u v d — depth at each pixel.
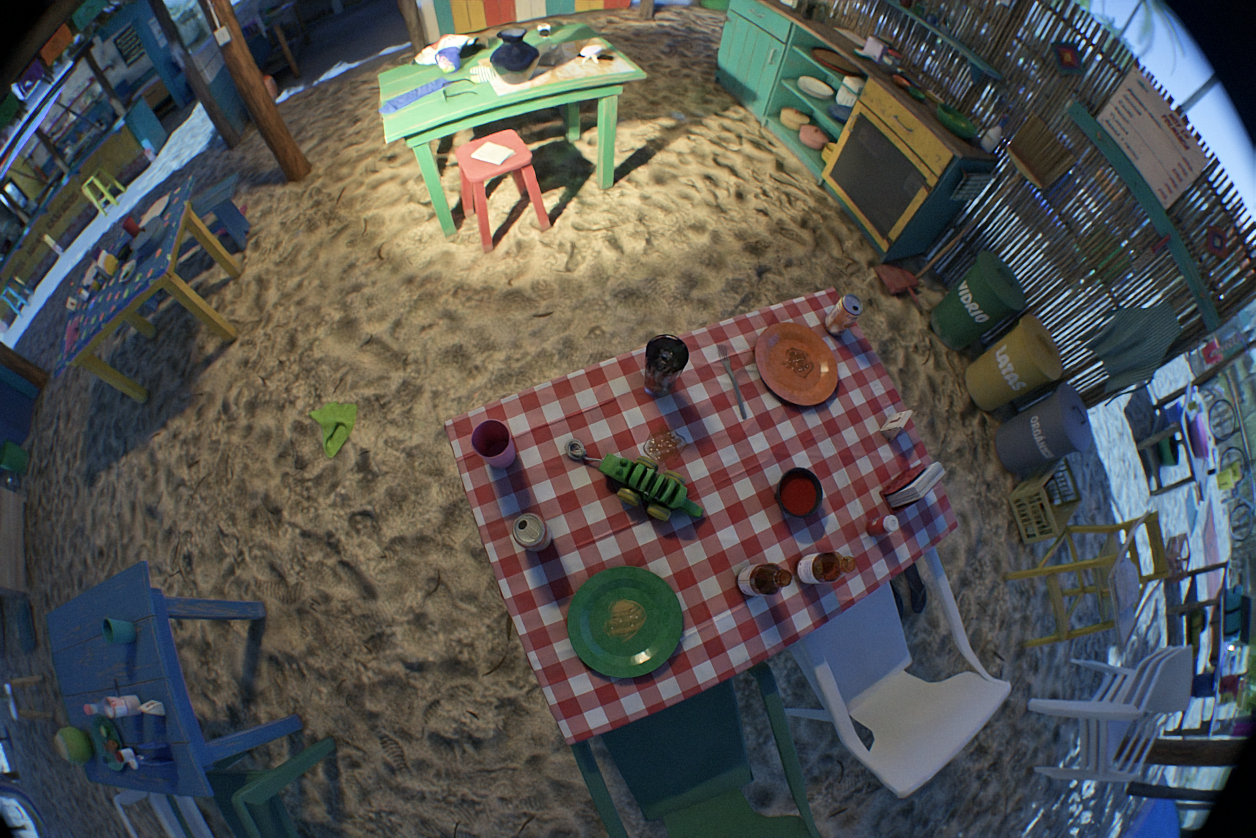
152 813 0.954
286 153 2.014
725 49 2.304
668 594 0.873
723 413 1.012
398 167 2.282
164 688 0.716
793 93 2.229
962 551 1.651
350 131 2.460
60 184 1.667
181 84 2.892
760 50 2.037
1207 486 1.690
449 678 1.475
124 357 1.875
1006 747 1.303
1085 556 1.620
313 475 1.692
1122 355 1.043
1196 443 1.187
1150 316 0.810
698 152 2.352
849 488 0.965
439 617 1.550
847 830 1.254
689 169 2.290
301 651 1.457
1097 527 1.230
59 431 1.676
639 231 2.116
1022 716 1.353
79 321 1.110
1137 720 1.134
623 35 2.949
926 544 0.924
